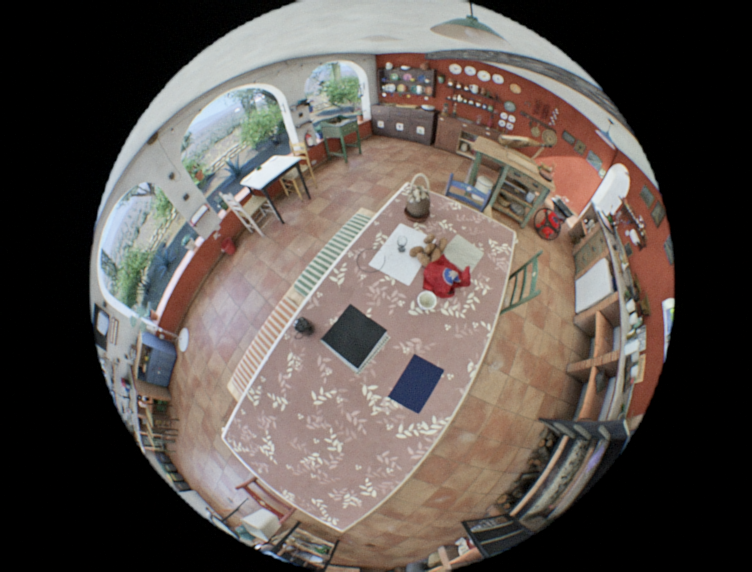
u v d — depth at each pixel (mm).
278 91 1336
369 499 472
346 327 915
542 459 702
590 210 1449
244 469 867
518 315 1618
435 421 685
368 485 526
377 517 714
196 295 1898
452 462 1031
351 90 4121
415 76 2084
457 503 736
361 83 2421
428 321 914
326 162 3120
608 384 602
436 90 2238
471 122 2399
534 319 1576
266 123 3291
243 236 2333
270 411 709
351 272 1059
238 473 803
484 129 2265
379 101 3036
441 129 2788
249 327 1686
